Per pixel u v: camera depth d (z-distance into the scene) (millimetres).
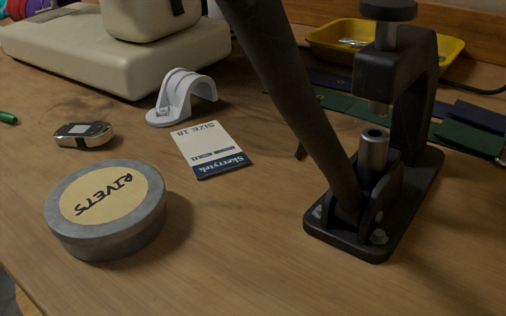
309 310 236
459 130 371
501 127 375
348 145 378
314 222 283
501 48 506
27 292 259
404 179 315
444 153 357
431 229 281
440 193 312
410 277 248
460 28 530
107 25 482
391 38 217
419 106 296
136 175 310
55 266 275
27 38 581
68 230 263
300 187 332
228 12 118
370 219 252
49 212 280
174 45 481
